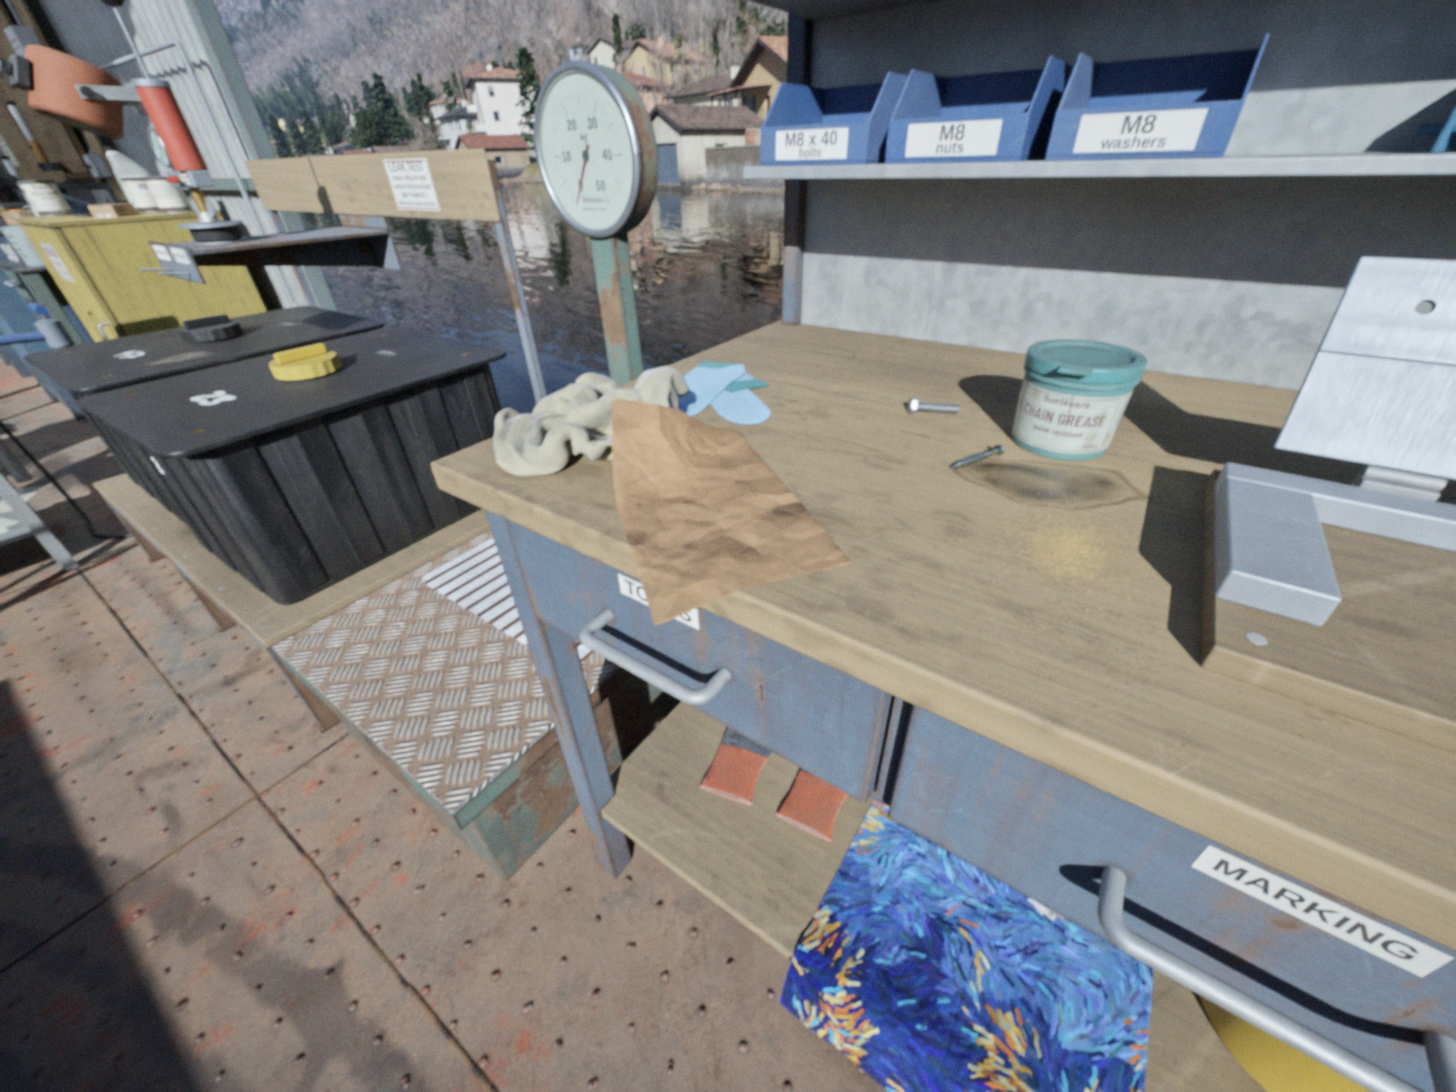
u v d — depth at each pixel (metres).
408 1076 0.834
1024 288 0.796
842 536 0.449
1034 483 0.512
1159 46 0.617
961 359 0.820
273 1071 0.842
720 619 0.450
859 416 0.652
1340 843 0.244
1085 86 0.622
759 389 0.736
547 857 1.091
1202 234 0.668
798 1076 0.823
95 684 1.491
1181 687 0.316
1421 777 0.268
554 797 1.092
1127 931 0.313
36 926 1.012
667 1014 0.887
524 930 0.988
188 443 1.037
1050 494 0.494
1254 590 0.336
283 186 1.794
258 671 1.515
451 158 1.304
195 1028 0.887
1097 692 0.314
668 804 0.942
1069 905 0.379
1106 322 0.761
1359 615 0.334
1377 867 0.238
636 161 0.997
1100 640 0.347
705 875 0.847
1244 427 0.601
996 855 0.397
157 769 1.273
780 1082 0.818
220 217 2.280
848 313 0.958
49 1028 0.891
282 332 1.728
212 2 1.765
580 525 0.473
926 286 0.868
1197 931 0.329
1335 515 0.408
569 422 0.532
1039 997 0.715
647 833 0.902
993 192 0.763
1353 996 0.292
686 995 0.906
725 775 0.971
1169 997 0.713
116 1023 0.894
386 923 1.003
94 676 1.515
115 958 0.968
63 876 1.083
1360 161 0.467
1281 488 0.415
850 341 0.913
